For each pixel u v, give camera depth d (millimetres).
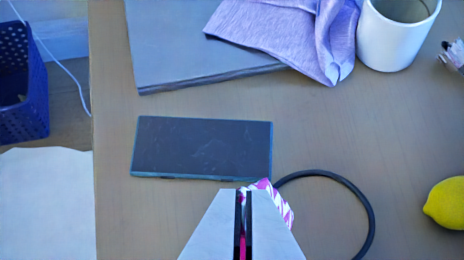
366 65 690
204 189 617
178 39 685
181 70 664
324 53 657
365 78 681
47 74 1576
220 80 675
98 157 638
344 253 580
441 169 622
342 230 592
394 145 637
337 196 610
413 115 655
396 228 591
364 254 574
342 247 583
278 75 685
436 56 678
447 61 660
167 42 684
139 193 616
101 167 632
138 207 609
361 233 590
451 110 657
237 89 677
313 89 675
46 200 921
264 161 620
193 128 641
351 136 644
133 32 692
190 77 659
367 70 686
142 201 612
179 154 626
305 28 683
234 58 670
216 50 676
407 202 605
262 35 679
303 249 583
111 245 589
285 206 339
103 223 601
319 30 660
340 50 671
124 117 662
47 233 895
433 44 702
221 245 166
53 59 1601
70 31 1508
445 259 575
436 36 708
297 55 665
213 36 686
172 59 671
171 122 645
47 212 911
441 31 712
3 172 945
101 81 687
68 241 888
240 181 620
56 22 1480
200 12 704
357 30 671
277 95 672
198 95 674
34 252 881
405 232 589
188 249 164
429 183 615
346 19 687
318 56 662
